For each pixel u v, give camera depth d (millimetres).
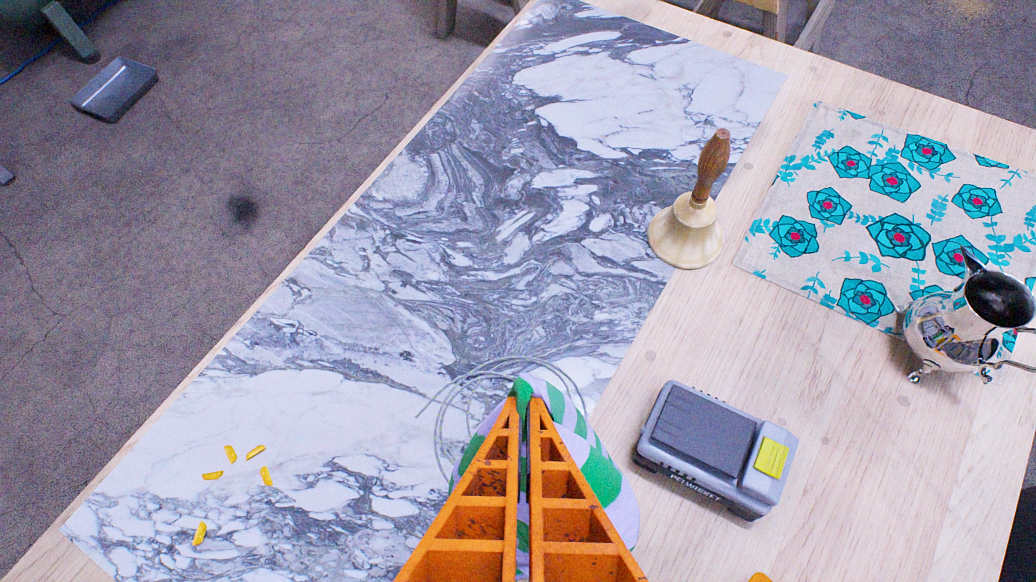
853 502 515
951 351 518
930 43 2021
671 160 696
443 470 539
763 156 695
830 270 620
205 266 1731
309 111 2002
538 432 191
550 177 693
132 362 1598
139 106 2048
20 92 2107
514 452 182
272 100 2033
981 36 2026
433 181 697
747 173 684
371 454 551
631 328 599
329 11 2239
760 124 717
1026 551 1125
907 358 573
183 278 1715
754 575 489
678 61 771
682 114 729
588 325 603
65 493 1443
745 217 656
